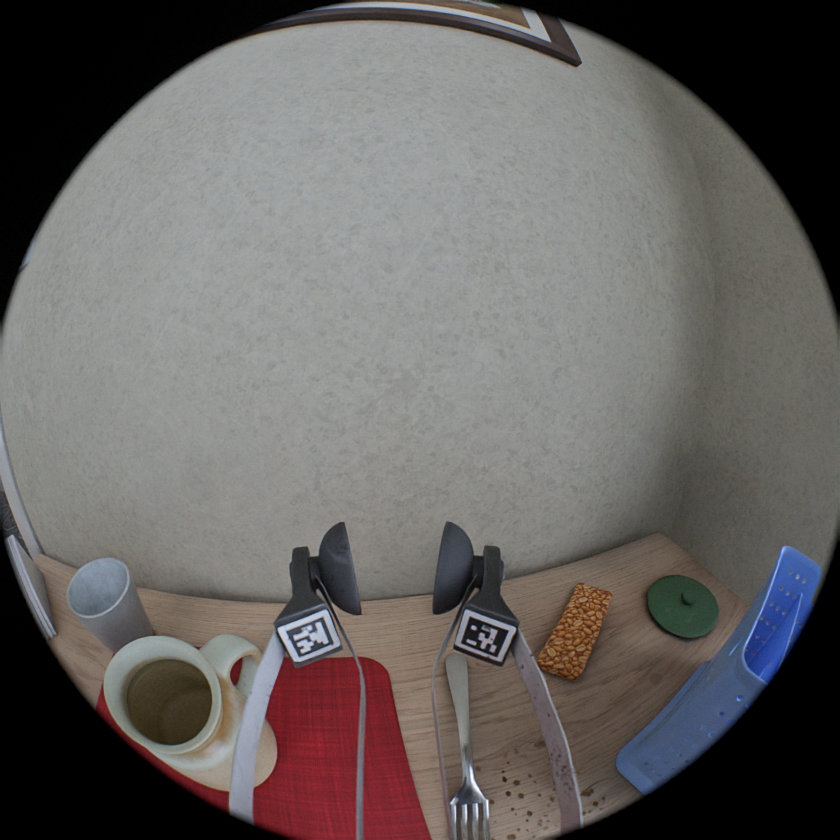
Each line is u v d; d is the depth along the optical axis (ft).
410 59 0.506
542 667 0.667
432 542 1.021
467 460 0.954
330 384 0.808
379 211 0.696
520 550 1.121
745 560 0.831
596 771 0.309
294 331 0.749
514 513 1.056
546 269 0.826
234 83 0.410
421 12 0.339
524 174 0.720
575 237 0.809
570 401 0.971
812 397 0.504
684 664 0.528
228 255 0.645
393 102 0.576
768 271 0.617
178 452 0.763
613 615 0.825
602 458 1.077
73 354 0.566
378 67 0.507
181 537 0.836
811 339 0.462
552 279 0.839
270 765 0.327
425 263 0.762
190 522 0.830
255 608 0.863
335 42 0.416
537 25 0.396
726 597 0.707
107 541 0.767
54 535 0.675
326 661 0.709
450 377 0.868
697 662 0.509
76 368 0.584
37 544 0.615
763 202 0.455
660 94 0.581
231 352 0.726
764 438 0.806
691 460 1.252
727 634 0.544
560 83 0.588
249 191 0.598
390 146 0.634
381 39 0.442
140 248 0.555
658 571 0.979
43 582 0.458
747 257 0.716
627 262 0.866
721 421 1.074
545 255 0.812
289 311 0.731
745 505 0.896
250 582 0.937
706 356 1.082
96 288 0.537
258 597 0.962
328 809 0.259
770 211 0.440
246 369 0.748
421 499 0.963
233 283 0.673
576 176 0.741
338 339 0.779
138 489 0.757
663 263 0.895
